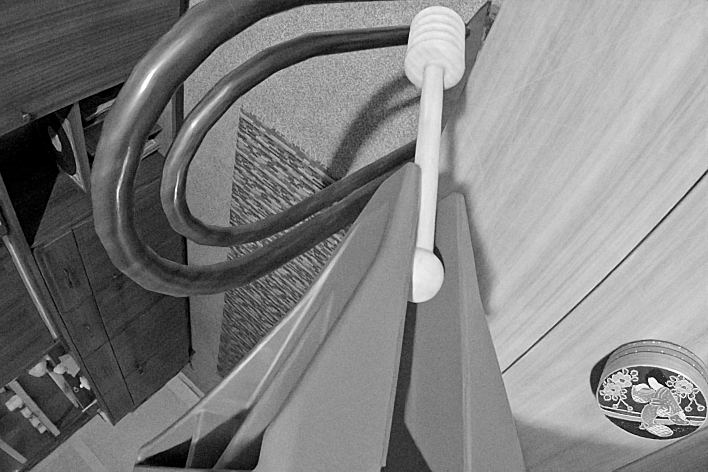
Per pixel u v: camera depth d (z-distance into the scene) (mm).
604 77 218
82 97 1272
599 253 270
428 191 117
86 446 3196
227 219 2012
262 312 2264
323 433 69
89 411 2729
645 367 259
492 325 356
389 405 79
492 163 285
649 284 258
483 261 329
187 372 3742
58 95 1194
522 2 223
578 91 230
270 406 90
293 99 1406
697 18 177
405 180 108
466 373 94
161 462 135
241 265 514
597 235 265
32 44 1031
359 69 1207
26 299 1741
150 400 3595
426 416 97
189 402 3669
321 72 1287
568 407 350
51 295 1646
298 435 67
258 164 1670
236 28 298
